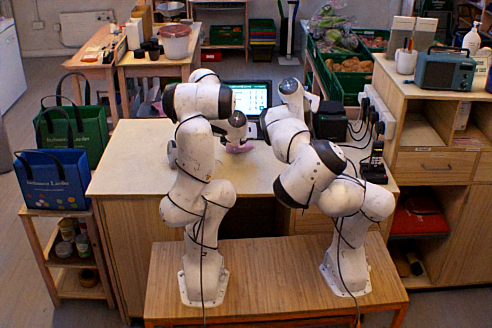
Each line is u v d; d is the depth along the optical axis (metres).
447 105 1.810
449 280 2.279
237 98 2.030
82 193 1.885
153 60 3.137
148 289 1.542
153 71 3.184
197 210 1.363
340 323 2.092
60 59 5.599
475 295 2.340
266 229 2.606
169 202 1.343
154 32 3.768
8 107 4.277
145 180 1.793
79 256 2.152
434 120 1.946
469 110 1.880
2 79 4.127
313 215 1.809
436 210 2.214
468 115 1.896
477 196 1.967
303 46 5.328
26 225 1.955
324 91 3.442
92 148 2.128
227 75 5.035
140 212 1.786
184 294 1.515
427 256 2.368
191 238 1.446
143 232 1.844
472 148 1.821
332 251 1.569
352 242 1.496
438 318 2.221
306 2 5.436
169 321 1.453
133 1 5.382
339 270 1.388
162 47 3.237
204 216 1.357
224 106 1.263
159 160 1.920
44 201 1.899
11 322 2.172
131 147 2.012
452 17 5.254
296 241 1.756
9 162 3.332
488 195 1.965
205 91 1.263
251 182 1.786
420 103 2.067
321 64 3.581
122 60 3.171
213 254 1.500
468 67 1.647
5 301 2.289
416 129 1.937
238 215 2.544
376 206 1.373
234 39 5.325
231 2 5.261
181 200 1.333
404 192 2.343
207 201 1.378
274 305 1.488
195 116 1.252
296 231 1.857
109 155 1.954
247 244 1.742
